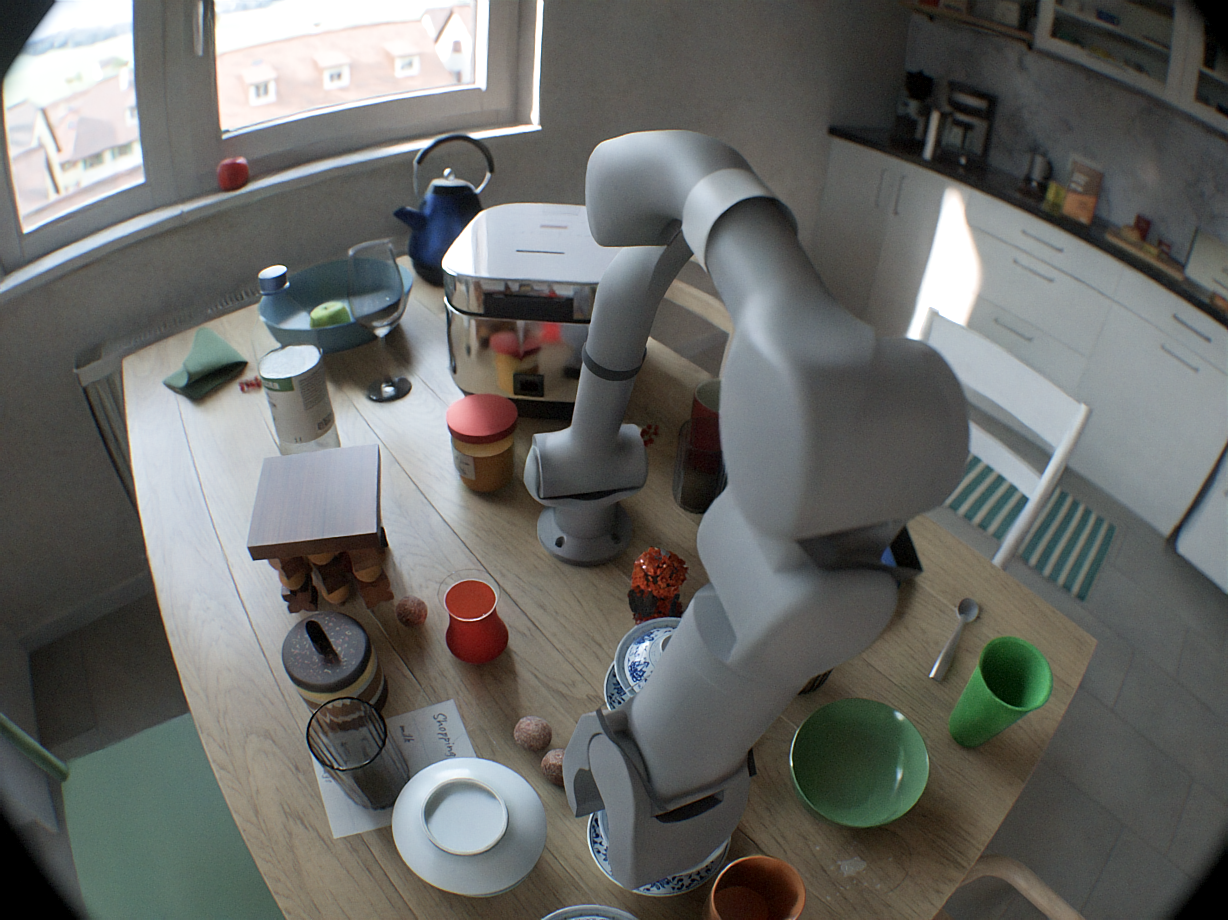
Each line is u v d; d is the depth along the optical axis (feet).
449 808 1.301
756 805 1.626
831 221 8.453
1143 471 6.012
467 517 2.455
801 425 0.596
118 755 2.183
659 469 2.752
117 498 4.084
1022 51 6.488
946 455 0.636
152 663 4.096
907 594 2.273
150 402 2.884
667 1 5.110
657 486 2.669
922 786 1.502
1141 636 4.887
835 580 0.716
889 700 1.908
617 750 1.013
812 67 6.866
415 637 2.004
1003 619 2.172
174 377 3.032
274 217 4.037
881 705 1.722
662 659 0.979
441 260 3.875
